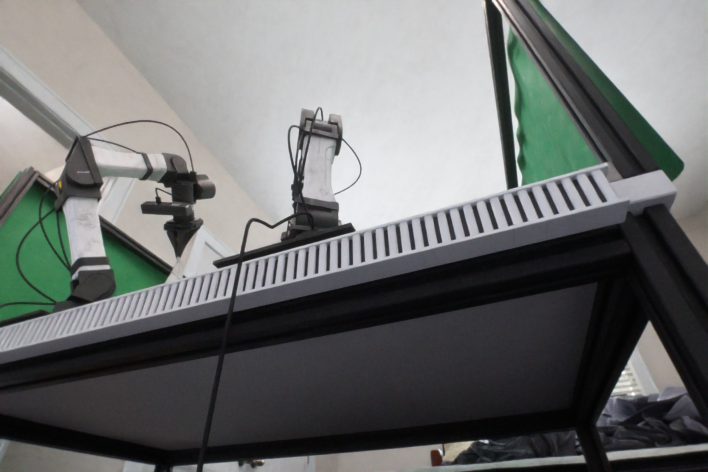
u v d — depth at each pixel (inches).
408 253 13.58
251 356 22.98
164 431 39.69
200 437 42.32
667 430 40.59
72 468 53.70
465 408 33.82
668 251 11.92
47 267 43.10
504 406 33.63
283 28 80.08
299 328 16.09
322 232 17.47
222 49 83.33
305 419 35.96
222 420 35.96
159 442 44.51
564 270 12.87
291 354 22.80
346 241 15.14
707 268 10.99
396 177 114.55
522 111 34.99
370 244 14.57
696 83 90.95
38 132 99.37
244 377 26.06
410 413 34.80
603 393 25.20
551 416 34.99
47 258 43.28
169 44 82.18
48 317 20.49
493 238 12.91
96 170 33.23
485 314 19.04
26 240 41.38
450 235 13.52
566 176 12.86
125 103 80.70
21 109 63.73
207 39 81.54
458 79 89.83
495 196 13.56
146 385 27.30
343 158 108.47
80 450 39.17
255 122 98.47
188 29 79.80
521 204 13.10
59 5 71.07
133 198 76.52
